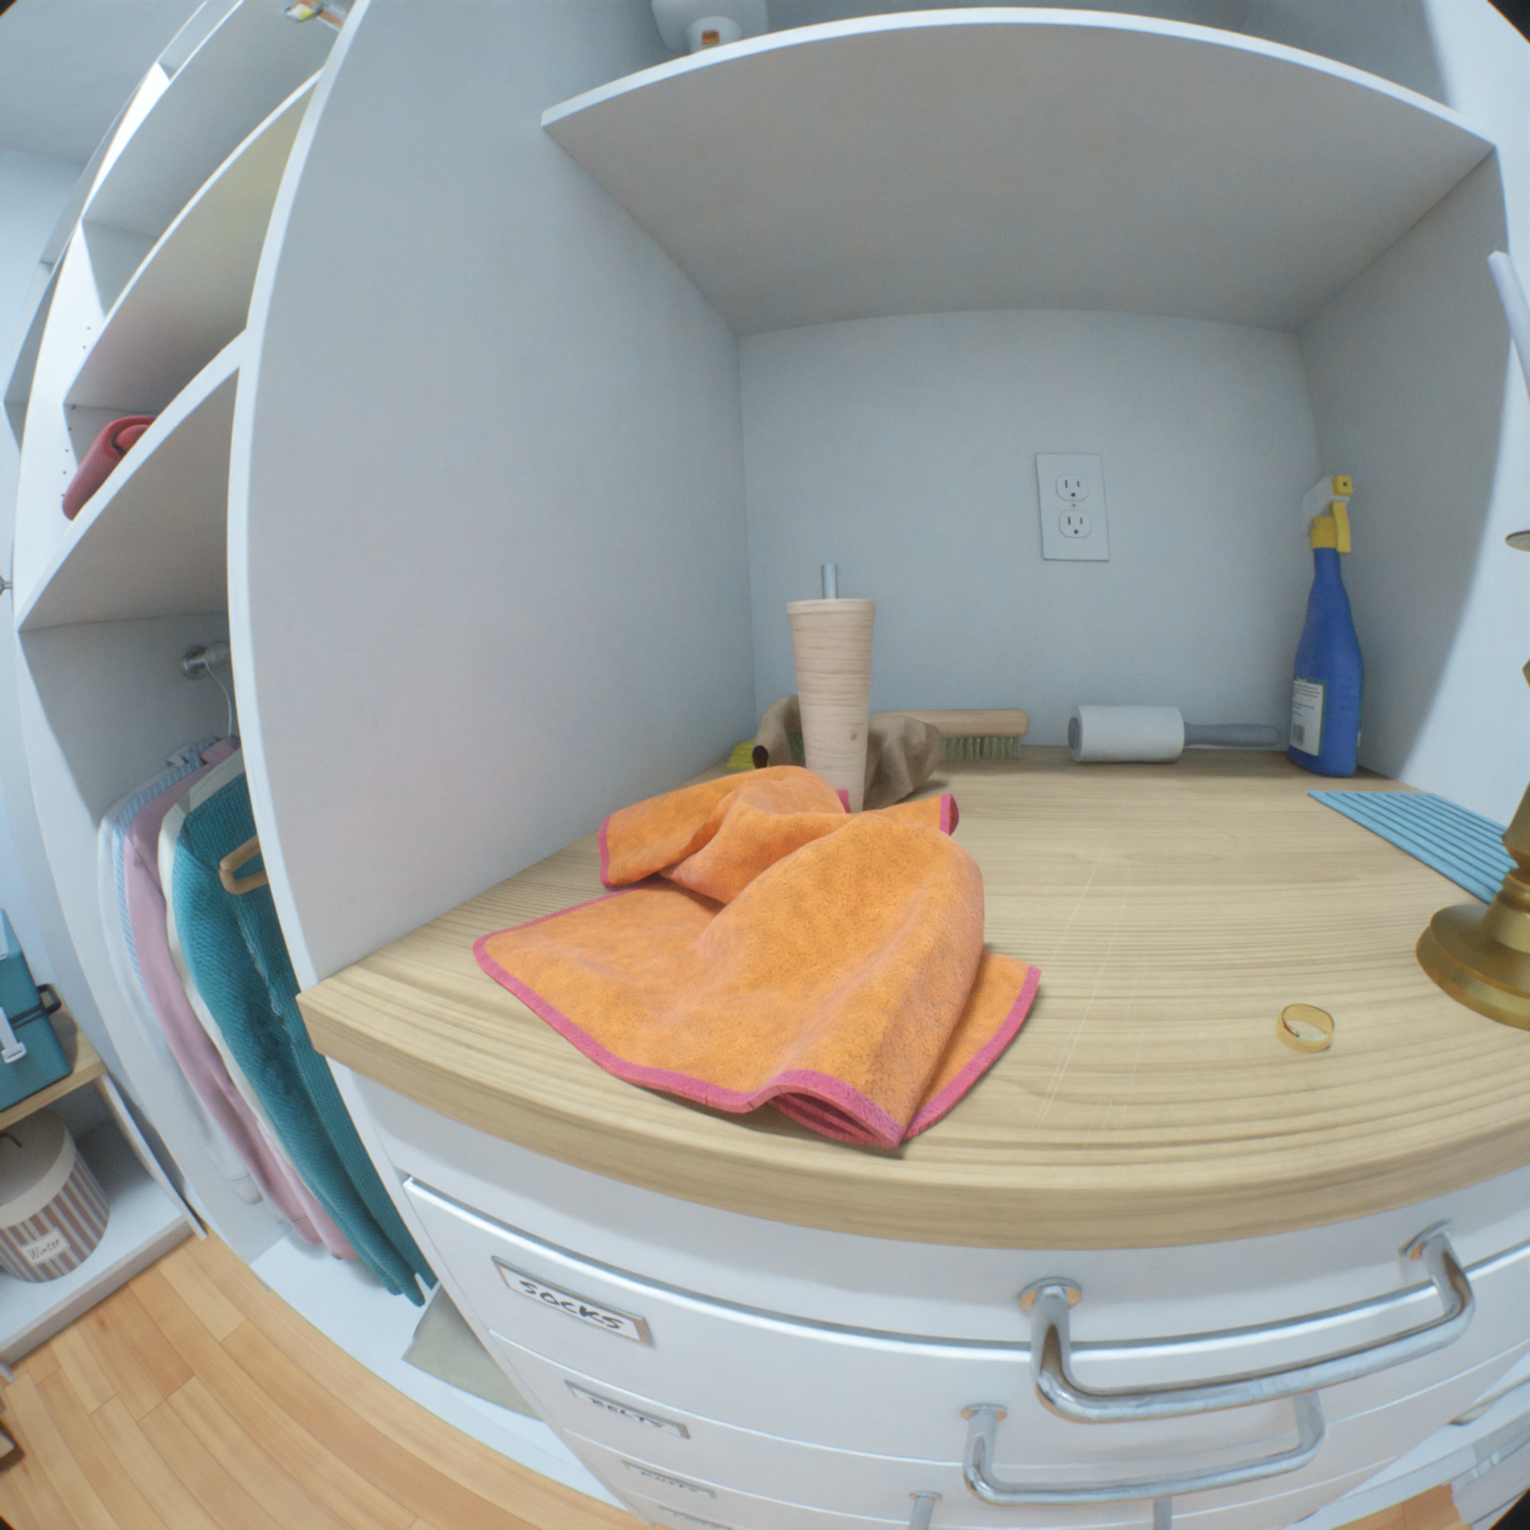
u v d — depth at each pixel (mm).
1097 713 492
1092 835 320
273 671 176
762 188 341
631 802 432
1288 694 502
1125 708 490
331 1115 450
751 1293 152
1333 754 388
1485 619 234
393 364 205
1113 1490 86
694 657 532
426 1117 183
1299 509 456
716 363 553
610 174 309
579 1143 140
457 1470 403
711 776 529
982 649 607
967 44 176
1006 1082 138
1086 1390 83
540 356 299
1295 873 230
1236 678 521
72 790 485
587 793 379
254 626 166
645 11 308
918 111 244
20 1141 456
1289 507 461
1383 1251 82
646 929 237
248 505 156
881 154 295
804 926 181
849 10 326
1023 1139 117
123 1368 309
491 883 293
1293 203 219
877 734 410
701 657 546
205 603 603
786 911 185
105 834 469
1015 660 598
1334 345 342
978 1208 108
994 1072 143
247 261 332
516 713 312
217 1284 579
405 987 193
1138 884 248
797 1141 126
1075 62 170
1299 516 458
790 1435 178
